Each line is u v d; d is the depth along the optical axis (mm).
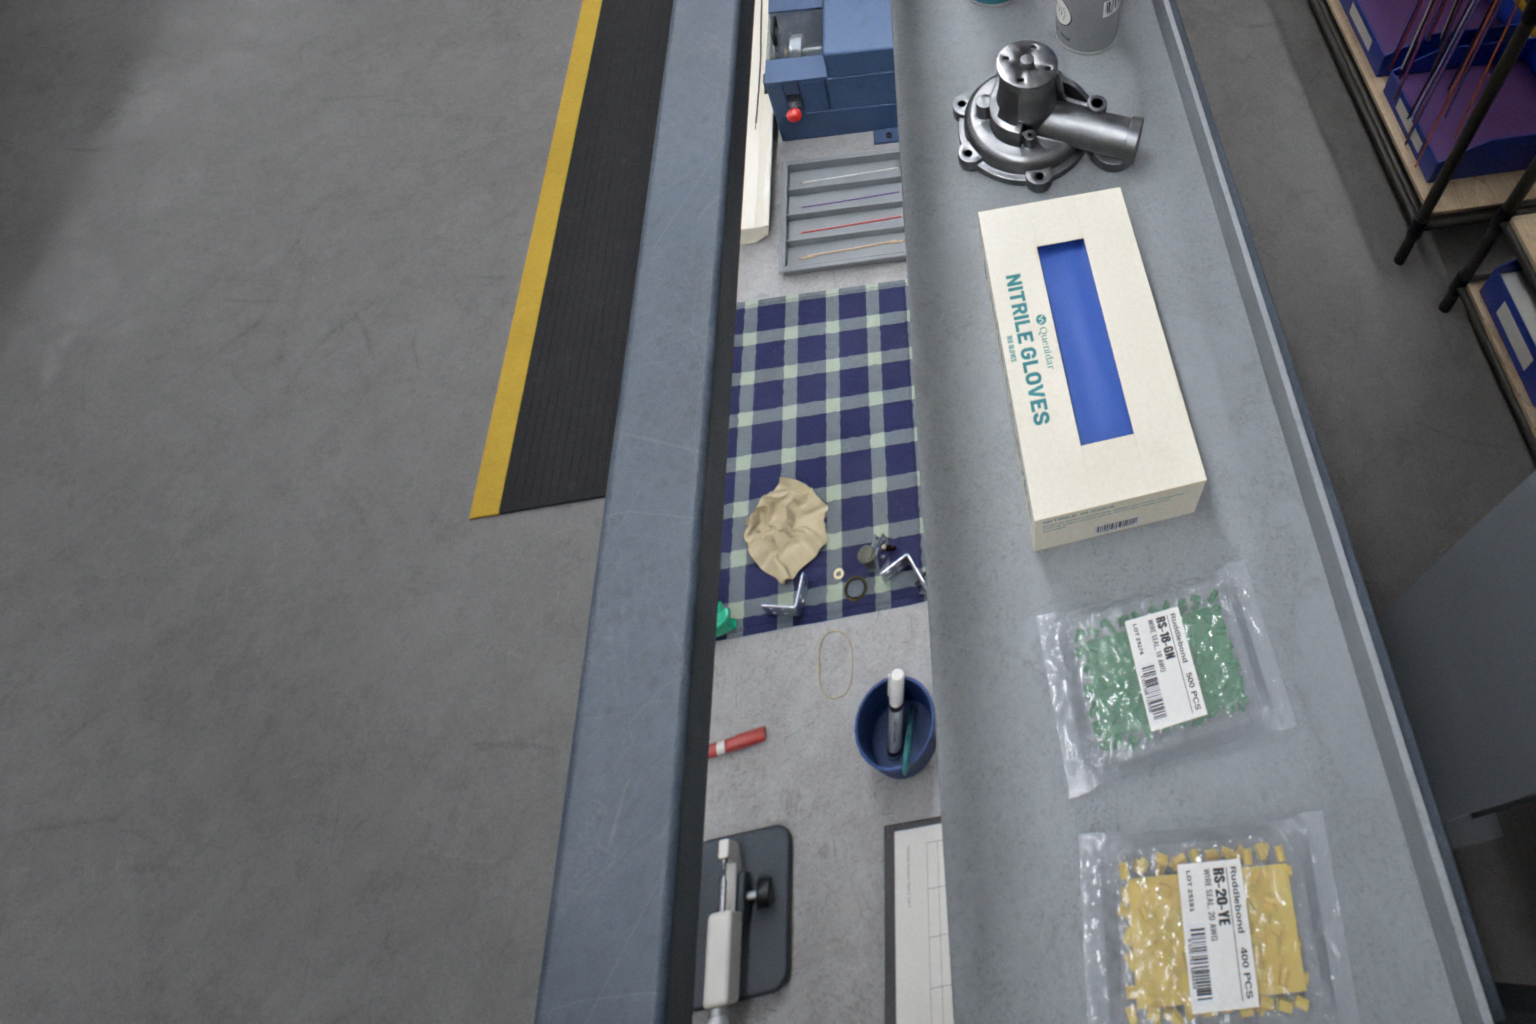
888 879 1047
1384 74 2775
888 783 1104
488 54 2931
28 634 1922
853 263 1515
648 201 378
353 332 2352
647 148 2726
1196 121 946
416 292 2426
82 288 2392
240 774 1796
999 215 817
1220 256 880
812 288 1496
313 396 2248
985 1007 556
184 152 2658
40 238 2473
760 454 1331
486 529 2084
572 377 2296
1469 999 546
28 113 2717
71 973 1617
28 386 2233
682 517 304
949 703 650
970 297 842
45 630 1927
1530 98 2659
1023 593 694
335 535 2062
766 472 1316
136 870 1704
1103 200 831
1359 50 2841
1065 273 794
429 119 2767
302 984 1621
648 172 2676
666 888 248
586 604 2001
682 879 254
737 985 946
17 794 1763
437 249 2505
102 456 2142
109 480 2111
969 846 602
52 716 1839
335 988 1620
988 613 685
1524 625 1120
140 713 1848
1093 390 734
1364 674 655
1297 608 696
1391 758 623
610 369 2312
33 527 2045
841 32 1563
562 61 2927
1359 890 597
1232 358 817
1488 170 2557
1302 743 644
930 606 686
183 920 1665
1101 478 682
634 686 275
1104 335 763
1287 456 766
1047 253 807
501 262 2490
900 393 1395
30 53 2853
